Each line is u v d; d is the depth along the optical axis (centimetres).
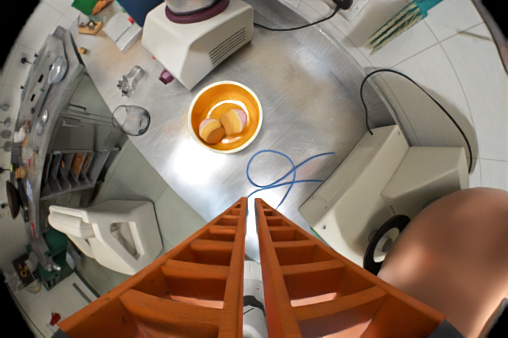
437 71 15.3
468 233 6.3
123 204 108.3
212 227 5.3
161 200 128.7
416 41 14.8
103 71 34.4
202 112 39.4
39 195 38.1
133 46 34.7
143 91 37.7
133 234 93.9
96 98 57.6
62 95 32.7
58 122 38.9
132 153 121.4
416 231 14.4
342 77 39.3
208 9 21.1
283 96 41.3
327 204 34.8
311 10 27.9
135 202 116.2
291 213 45.3
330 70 40.8
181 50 24.3
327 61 38.4
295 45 39.4
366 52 28.1
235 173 42.8
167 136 40.2
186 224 132.8
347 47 31.4
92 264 130.4
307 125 42.7
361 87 34.9
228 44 32.1
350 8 19.7
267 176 43.5
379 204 33.2
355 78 35.5
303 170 44.0
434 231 11.0
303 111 42.1
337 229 32.9
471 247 5.2
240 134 41.6
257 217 7.1
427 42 12.8
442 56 11.9
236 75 39.6
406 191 25.6
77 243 66.6
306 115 42.3
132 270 85.4
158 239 123.4
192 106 33.7
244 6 23.4
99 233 58.2
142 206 109.0
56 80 25.9
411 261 11.9
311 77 41.0
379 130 37.4
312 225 33.5
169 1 15.9
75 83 37.2
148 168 124.4
